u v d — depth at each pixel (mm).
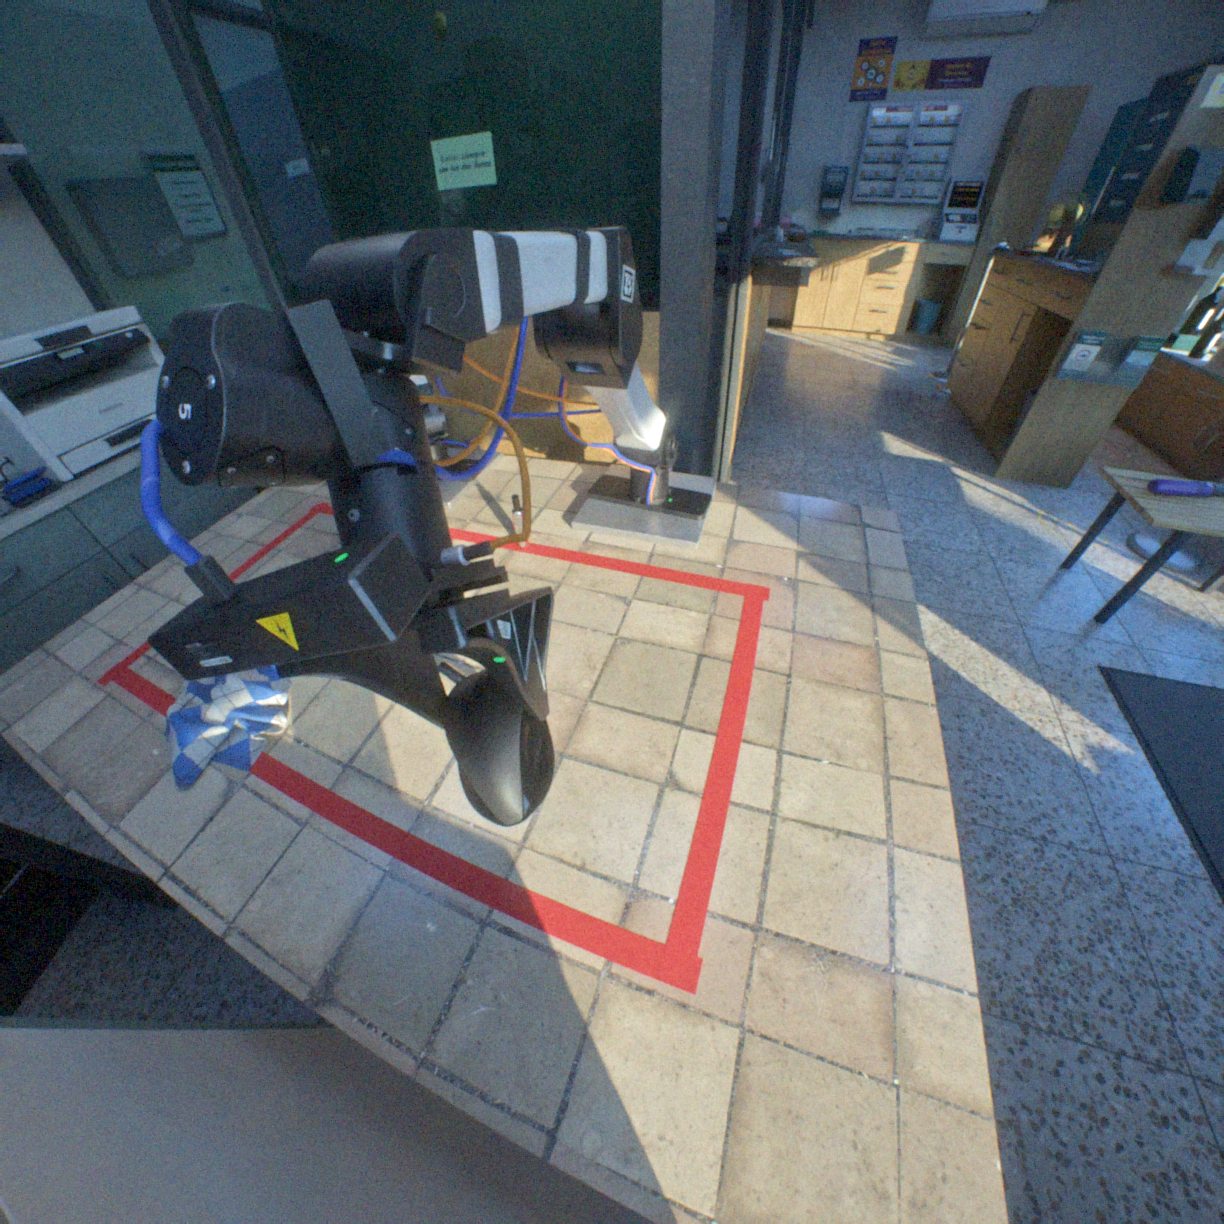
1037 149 2840
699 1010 283
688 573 638
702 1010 282
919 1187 205
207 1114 277
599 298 363
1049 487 2048
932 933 300
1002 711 1180
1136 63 2528
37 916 826
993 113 2994
